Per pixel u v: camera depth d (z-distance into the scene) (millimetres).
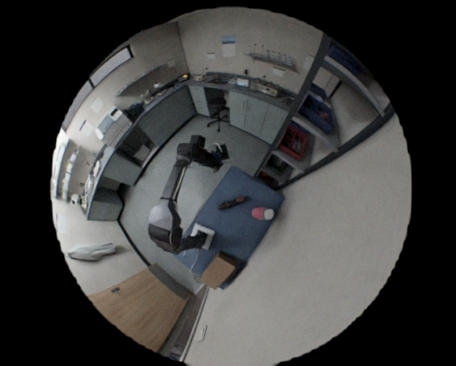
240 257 545
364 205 103
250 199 640
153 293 649
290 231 372
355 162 164
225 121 1850
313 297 92
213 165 455
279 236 428
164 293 772
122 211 1456
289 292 158
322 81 506
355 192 144
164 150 1803
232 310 246
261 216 436
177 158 264
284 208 568
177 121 1697
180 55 760
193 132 1902
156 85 897
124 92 589
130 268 789
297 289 146
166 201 213
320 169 376
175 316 496
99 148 732
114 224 1166
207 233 570
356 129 160
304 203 390
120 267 640
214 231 575
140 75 584
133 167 1350
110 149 836
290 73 698
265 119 1272
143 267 1023
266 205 629
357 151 158
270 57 565
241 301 268
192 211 1493
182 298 874
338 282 70
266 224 598
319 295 84
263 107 1099
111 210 1116
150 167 1707
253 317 154
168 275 1165
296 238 307
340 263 97
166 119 1437
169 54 591
